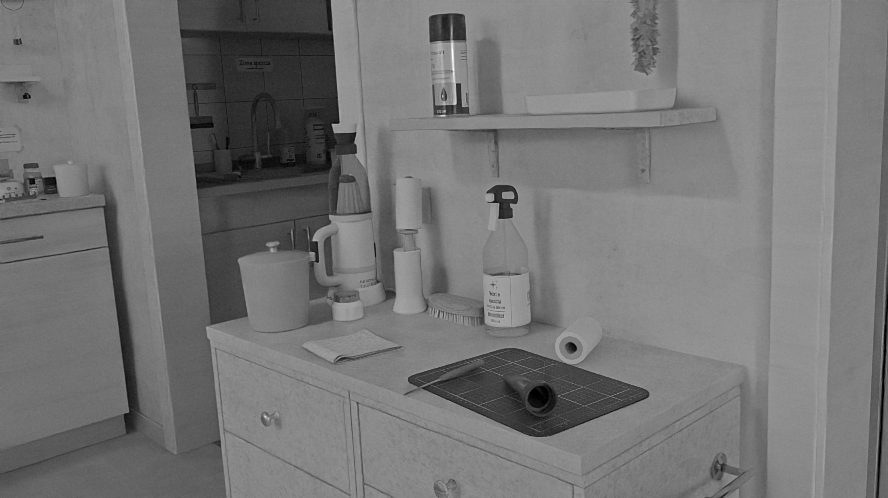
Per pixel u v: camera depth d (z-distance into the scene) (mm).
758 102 1113
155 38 2580
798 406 1128
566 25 1325
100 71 2742
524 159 1436
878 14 1102
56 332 2707
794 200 1087
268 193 3013
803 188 1075
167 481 2574
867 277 1169
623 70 1260
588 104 1138
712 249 1199
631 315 1323
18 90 2903
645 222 1275
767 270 1142
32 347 2659
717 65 1148
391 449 1192
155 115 2604
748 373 1188
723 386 1148
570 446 945
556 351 1232
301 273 1494
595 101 1129
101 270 2792
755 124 1121
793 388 1130
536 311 1473
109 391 2852
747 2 1102
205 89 3394
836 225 1068
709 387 1118
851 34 1042
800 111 1062
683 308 1250
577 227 1375
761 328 1163
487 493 1053
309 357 1332
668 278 1261
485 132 1494
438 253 1642
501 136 1467
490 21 1443
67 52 2933
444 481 1114
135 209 2713
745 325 1180
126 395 2896
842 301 1109
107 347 2832
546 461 957
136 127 2578
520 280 1367
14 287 2603
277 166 3666
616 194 1307
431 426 1112
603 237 1339
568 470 934
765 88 1103
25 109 2928
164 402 2765
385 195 1736
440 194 1610
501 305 1370
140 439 2920
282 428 1419
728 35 1129
